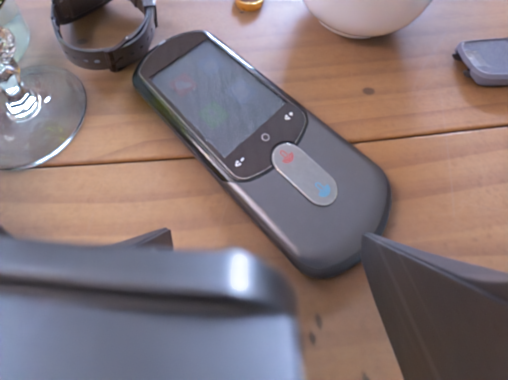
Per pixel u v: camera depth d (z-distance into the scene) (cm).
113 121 20.0
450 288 6.5
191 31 22.9
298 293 13.7
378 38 23.0
